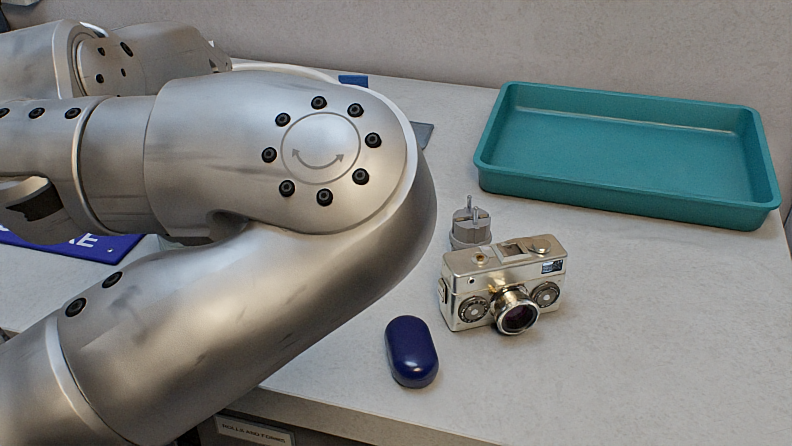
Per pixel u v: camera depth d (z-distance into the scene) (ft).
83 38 1.069
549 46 3.150
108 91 1.067
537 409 1.775
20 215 0.950
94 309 0.807
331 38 3.436
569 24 3.070
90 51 1.051
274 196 0.821
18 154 0.911
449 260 1.923
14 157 0.912
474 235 2.119
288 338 0.824
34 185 0.922
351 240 0.810
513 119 3.020
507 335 1.986
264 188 0.825
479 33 3.208
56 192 0.943
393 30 3.320
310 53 3.517
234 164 0.837
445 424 1.739
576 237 2.356
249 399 1.887
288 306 0.810
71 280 2.196
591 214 2.464
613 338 1.975
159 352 0.779
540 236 2.008
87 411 0.778
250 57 3.631
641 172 2.662
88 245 2.312
